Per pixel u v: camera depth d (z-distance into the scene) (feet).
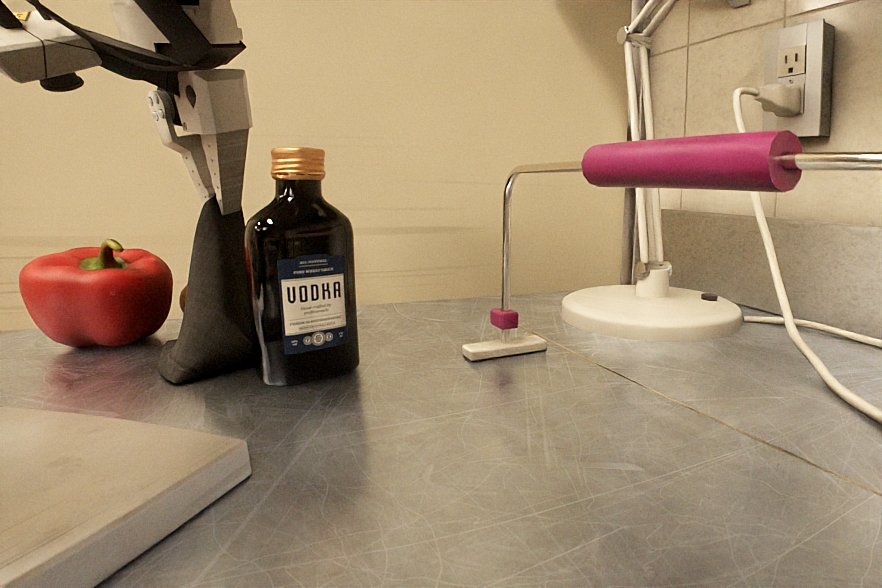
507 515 0.579
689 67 2.065
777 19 1.667
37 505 0.439
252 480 0.595
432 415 0.843
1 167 1.224
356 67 1.664
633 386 1.020
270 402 0.836
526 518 0.576
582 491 0.640
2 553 0.383
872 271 1.390
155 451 0.543
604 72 2.180
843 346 1.334
